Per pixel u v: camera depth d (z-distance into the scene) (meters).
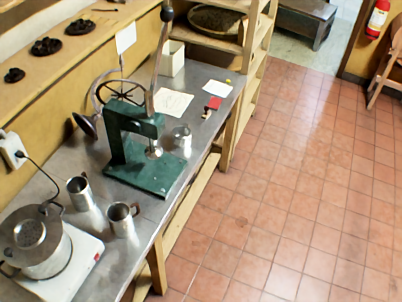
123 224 0.997
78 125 1.364
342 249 1.956
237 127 2.136
